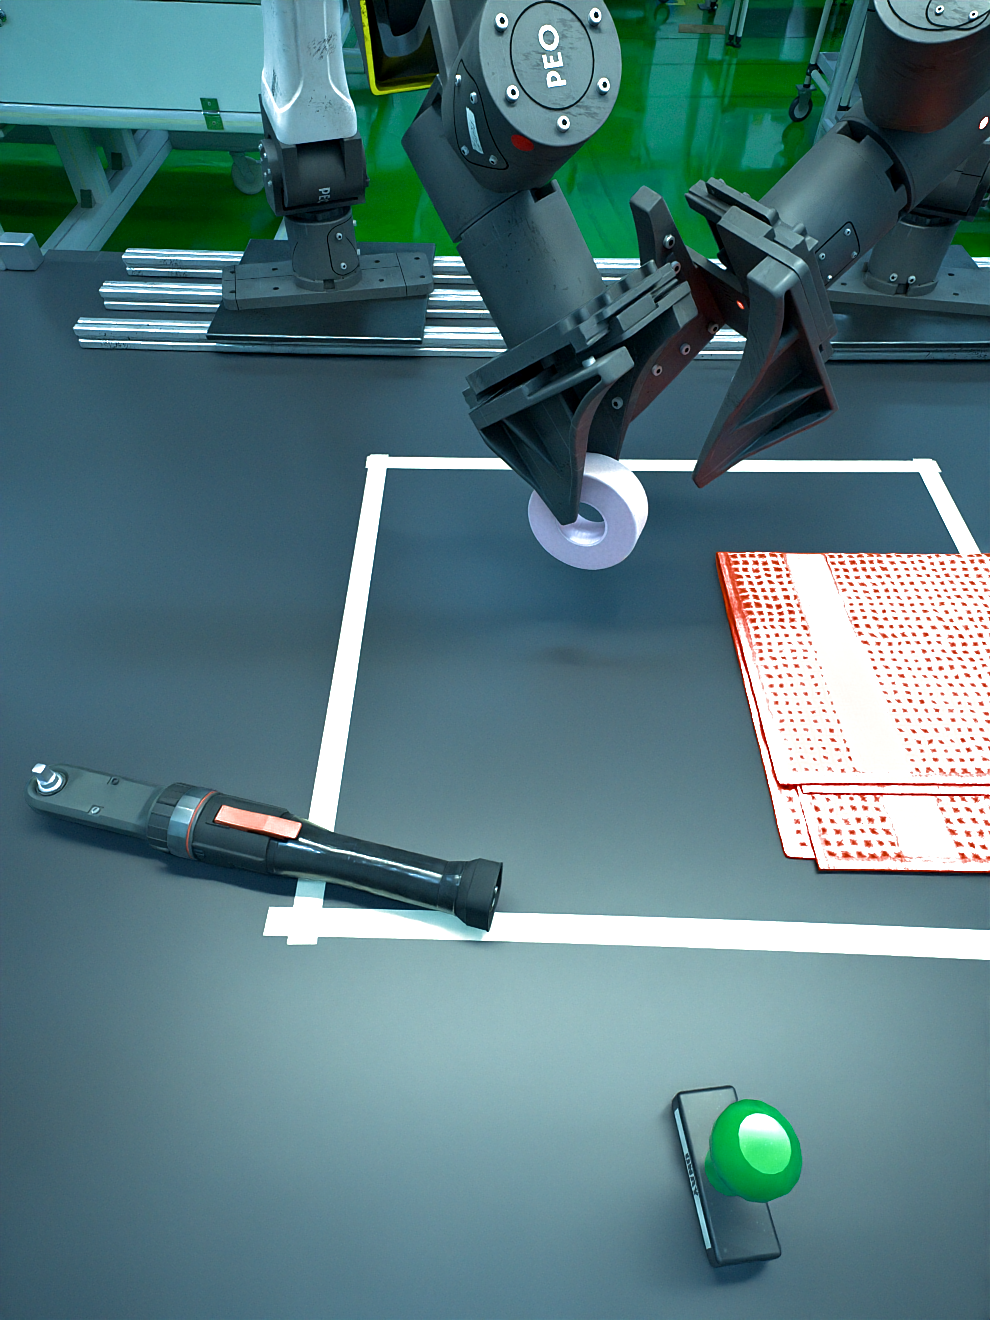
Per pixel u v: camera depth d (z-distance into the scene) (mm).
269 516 608
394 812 447
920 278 748
